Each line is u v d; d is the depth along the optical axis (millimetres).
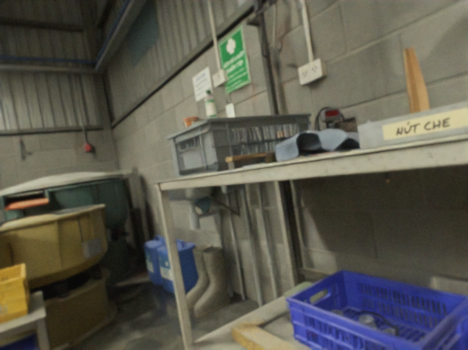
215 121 911
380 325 1077
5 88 3585
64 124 3905
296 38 1374
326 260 1431
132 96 3591
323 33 1258
